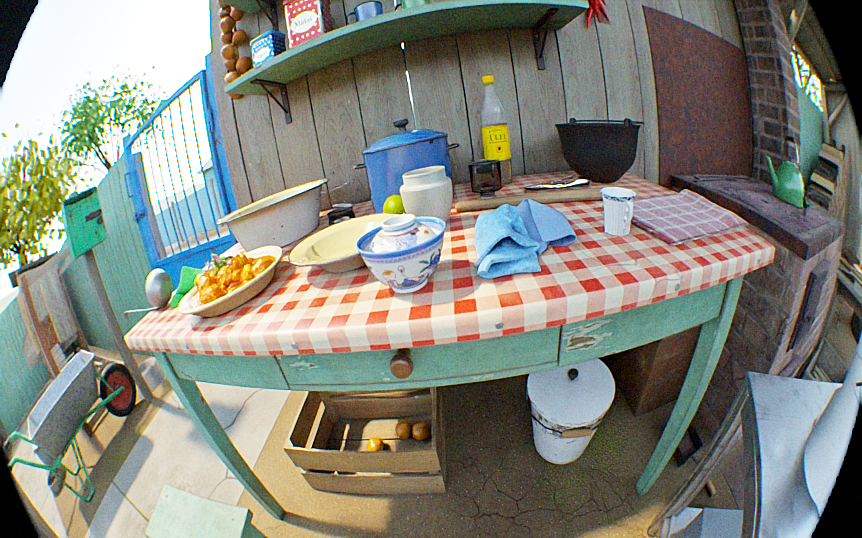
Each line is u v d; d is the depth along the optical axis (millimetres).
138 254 1326
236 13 655
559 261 347
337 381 412
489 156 767
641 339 352
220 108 853
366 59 796
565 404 689
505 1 530
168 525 292
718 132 702
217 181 1069
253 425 1121
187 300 413
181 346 361
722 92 623
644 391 757
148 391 1249
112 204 1191
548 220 412
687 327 340
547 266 343
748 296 451
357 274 433
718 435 288
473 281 347
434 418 792
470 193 771
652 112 753
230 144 910
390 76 815
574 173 823
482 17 626
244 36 712
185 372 467
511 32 730
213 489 787
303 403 913
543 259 361
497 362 377
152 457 854
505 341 364
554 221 406
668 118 743
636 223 389
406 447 966
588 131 583
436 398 866
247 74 624
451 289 341
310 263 398
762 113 507
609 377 721
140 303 1498
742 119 632
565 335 355
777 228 305
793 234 243
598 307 278
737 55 507
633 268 292
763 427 150
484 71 789
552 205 558
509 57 763
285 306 383
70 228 649
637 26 634
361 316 325
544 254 373
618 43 681
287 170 948
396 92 835
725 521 208
